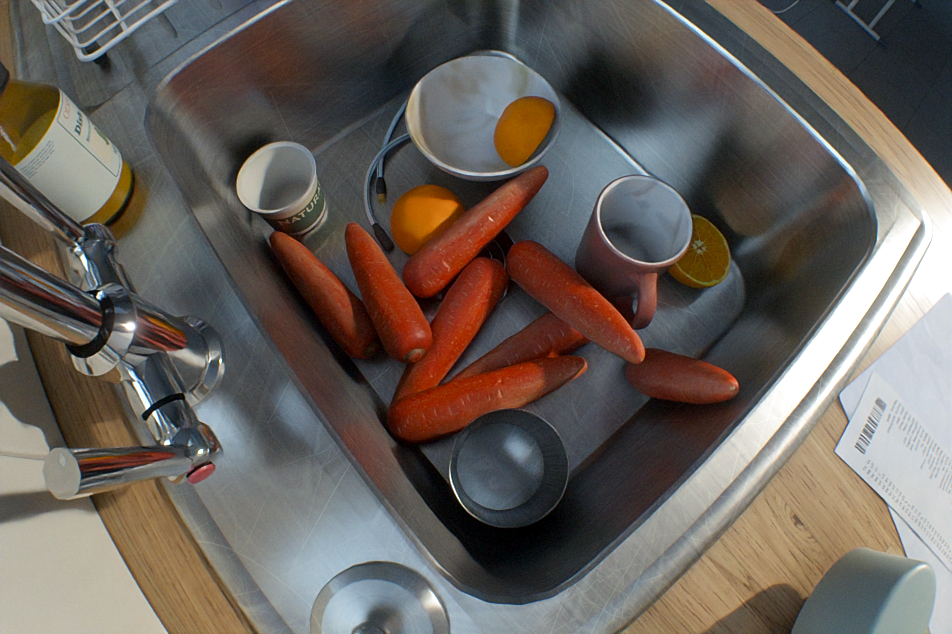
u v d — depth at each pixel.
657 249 0.431
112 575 0.201
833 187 0.315
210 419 0.244
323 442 0.241
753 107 0.335
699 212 0.458
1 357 0.219
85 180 0.243
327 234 0.467
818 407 0.242
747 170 0.378
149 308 0.199
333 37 0.402
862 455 0.236
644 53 0.389
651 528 0.227
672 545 0.224
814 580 0.216
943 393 0.245
